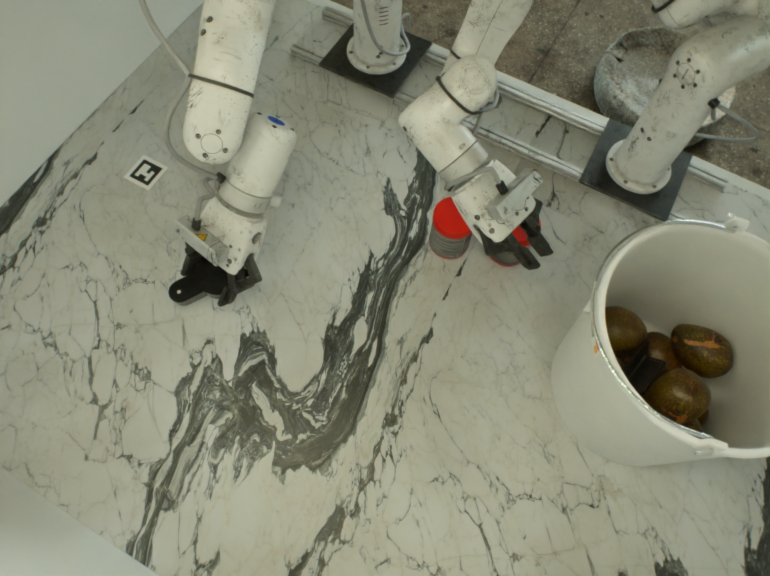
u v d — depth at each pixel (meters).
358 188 1.086
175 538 0.830
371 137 1.136
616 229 1.067
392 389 0.931
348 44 1.188
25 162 1.051
